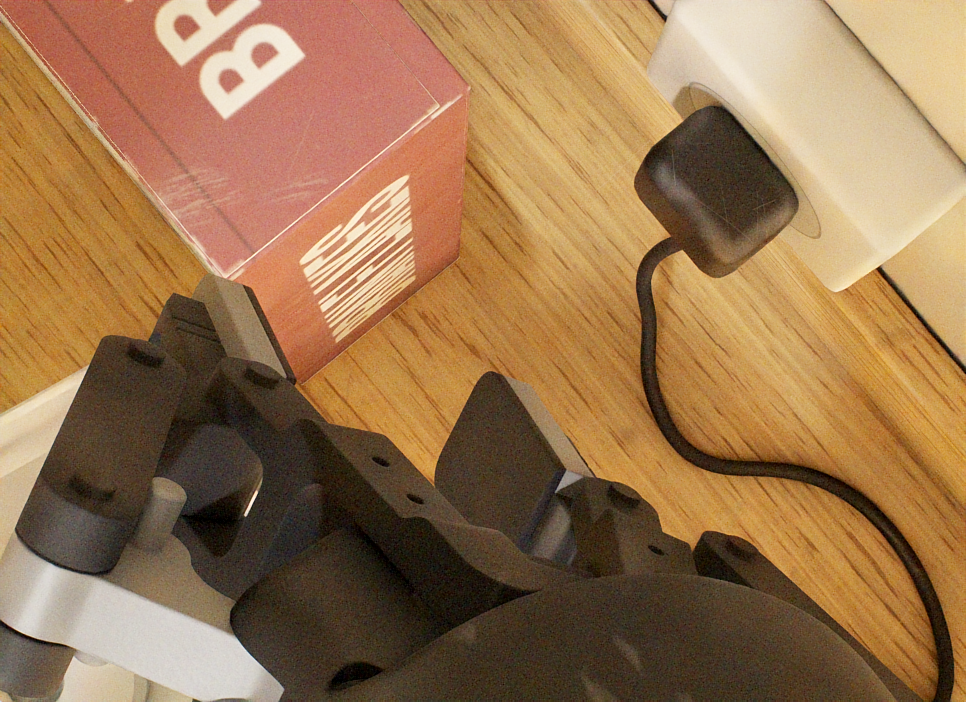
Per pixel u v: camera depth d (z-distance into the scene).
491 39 0.769
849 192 0.565
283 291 0.554
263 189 0.491
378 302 0.708
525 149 0.766
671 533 0.757
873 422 0.761
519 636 0.245
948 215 0.610
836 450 0.761
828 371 0.763
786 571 0.757
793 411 0.761
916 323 0.704
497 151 0.766
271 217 0.490
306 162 0.491
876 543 0.758
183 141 0.491
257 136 0.491
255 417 0.315
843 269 0.608
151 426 0.293
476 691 0.240
